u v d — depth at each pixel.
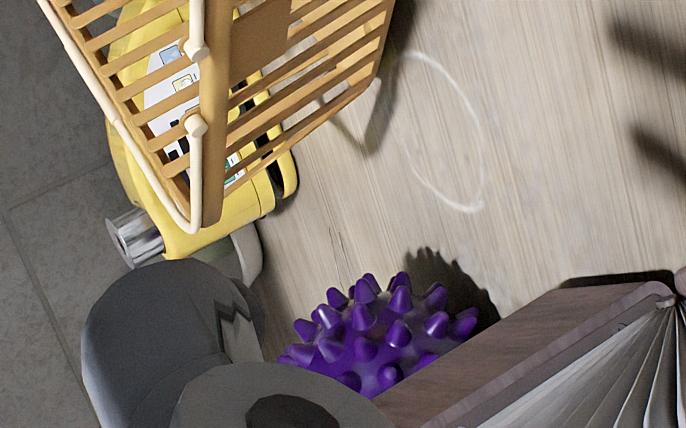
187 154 0.344
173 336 0.092
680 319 0.249
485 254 0.352
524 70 0.287
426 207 0.375
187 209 0.335
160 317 0.094
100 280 0.653
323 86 0.318
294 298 0.556
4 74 0.602
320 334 0.356
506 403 0.247
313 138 0.437
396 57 0.346
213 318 0.095
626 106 0.257
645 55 0.244
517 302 0.348
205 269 0.103
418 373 0.286
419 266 0.402
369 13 0.304
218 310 0.098
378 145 0.387
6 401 0.640
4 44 0.599
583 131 0.276
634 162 0.264
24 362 0.641
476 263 0.361
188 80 0.439
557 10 0.264
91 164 0.637
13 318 0.632
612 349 0.248
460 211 0.354
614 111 0.262
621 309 0.260
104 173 0.640
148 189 0.441
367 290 0.357
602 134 0.270
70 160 0.629
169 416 0.086
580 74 0.267
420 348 0.340
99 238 0.647
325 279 0.501
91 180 0.638
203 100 0.269
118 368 0.093
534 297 0.337
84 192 0.637
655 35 0.238
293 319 0.573
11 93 0.606
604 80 0.260
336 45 0.359
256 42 0.270
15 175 0.616
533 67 0.283
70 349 0.653
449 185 0.353
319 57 0.359
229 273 0.594
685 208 0.255
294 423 0.082
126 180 0.453
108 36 0.362
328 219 0.463
